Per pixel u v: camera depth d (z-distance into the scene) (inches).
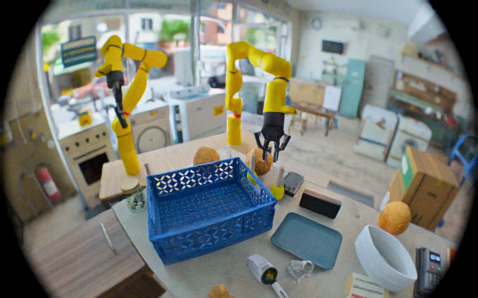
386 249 14.45
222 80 331.69
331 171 94.71
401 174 50.48
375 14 123.12
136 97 32.19
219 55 302.61
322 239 18.38
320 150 116.84
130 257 15.62
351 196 68.07
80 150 48.23
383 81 157.81
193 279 14.45
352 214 21.57
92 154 52.49
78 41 52.93
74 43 51.72
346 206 23.05
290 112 20.94
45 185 49.75
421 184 36.41
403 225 15.05
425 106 131.36
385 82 156.46
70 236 15.66
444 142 123.09
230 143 49.91
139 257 15.86
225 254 17.25
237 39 131.39
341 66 185.80
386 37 133.52
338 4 131.61
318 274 14.68
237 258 16.86
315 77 208.73
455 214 49.66
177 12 86.40
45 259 11.12
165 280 13.94
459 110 97.32
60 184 60.64
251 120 157.52
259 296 13.14
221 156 35.25
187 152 45.53
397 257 12.72
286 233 19.52
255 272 15.42
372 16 132.31
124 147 32.87
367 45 153.94
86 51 58.56
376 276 12.15
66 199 64.17
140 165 39.45
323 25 176.63
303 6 163.78
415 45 113.64
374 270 12.52
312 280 14.17
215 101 96.40
